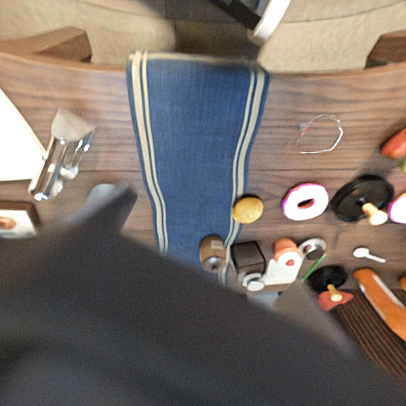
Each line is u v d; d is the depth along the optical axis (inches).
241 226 24.99
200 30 37.56
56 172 13.74
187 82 15.26
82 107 15.95
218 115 16.99
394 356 61.74
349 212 23.83
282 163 20.22
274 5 30.52
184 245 26.30
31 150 17.08
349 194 21.72
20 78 14.87
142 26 36.77
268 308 2.19
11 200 20.42
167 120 16.90
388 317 28.57
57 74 14.72
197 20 36.88
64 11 35.88
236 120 17.33
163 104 16.15
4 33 37.57
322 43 40.44
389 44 39.37
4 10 36.38
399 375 59.35
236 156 19.28
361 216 24.30
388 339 64.12
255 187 21.69
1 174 18.19
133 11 35.81
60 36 30.83
